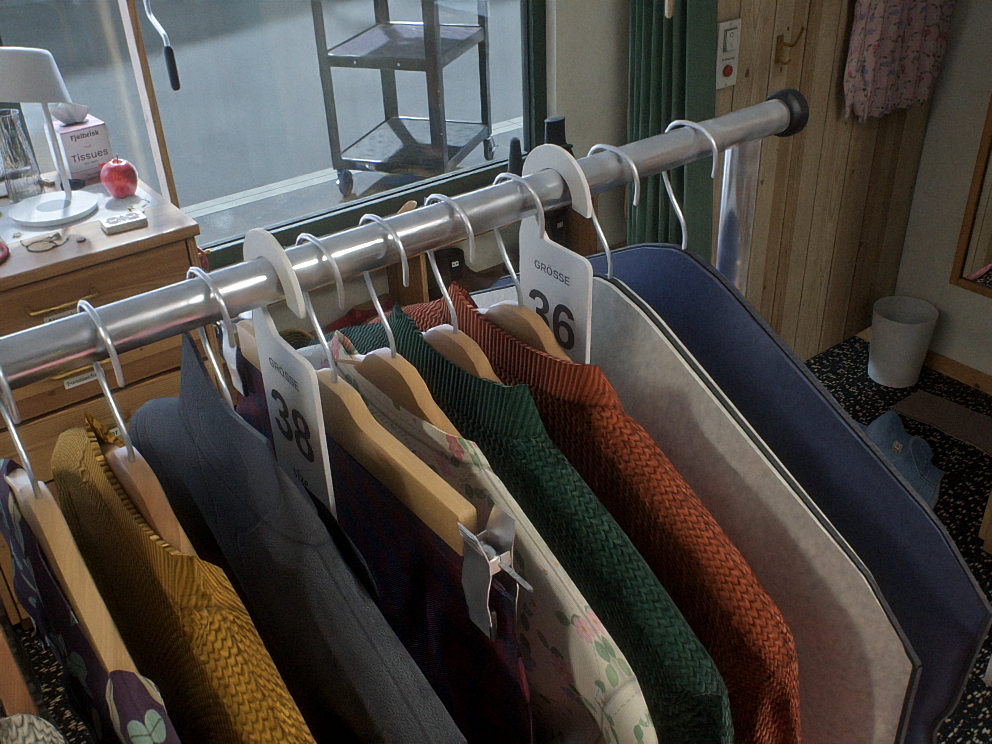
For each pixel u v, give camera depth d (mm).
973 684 2100
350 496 625
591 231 3534
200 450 583
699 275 711
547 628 534
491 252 3574
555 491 567
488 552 484
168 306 483
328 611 487
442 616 557
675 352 652
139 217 2127
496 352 666
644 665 547
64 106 2358
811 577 609
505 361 660
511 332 654
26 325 2005
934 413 2957
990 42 2684
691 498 571
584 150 3654
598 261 801
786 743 574
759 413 692
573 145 3610
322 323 3244
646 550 604
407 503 535
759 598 547
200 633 475
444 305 711
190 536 724
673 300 730
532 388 642
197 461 589
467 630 540
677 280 726
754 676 560
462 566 516
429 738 456
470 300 711
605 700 506
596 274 696
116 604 739
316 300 3194
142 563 522
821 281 2897
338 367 658
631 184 2385
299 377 537
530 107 3508
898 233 3060
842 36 2493
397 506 560
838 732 635
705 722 543
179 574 475
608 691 503
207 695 487
